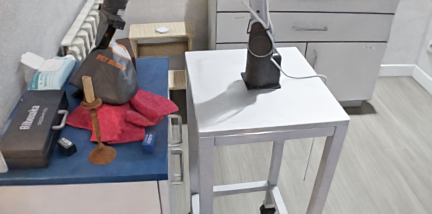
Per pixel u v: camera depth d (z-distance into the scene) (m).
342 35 1.926
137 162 0.735
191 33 2.049
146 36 2.004
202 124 0.788
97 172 0.706
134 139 0.789
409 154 1.923
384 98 2.404
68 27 1.439
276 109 0.844
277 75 0.917
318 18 1.853
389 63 2.620
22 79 0.979
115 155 0.747
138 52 2.219
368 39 1.958
